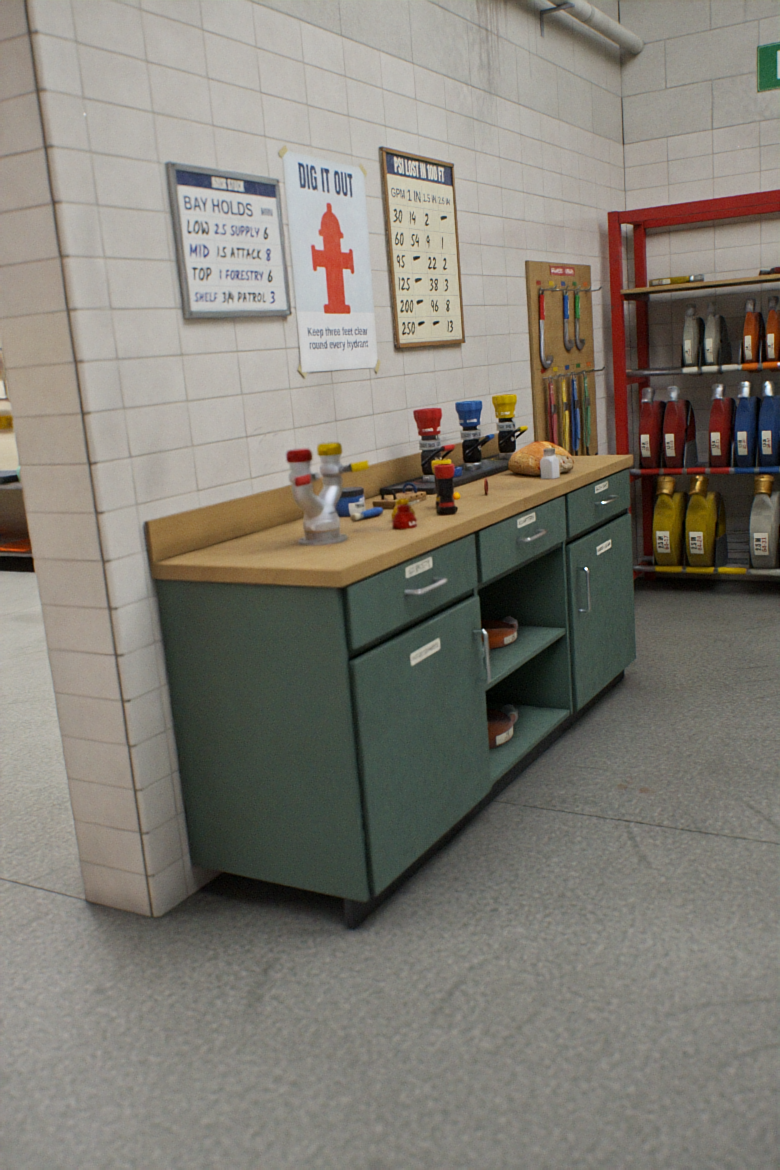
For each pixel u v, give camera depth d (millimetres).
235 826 2610
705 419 5505
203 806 2649
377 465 3406
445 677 2732
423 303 3644
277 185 2907
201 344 2688
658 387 5587
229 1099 1958
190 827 2687
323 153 3120
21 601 6553
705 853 2727
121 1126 1910
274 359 2952
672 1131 1792
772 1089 1870
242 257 2796
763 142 5090
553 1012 2134
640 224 5367
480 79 3990
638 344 5509
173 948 2484
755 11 4986
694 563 5304
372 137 3349
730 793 3064
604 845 2814
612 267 5100
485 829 2963
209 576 2462
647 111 5316
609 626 3829
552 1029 2081
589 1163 1737
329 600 2322
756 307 5266
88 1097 1994
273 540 2720
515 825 2972
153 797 2594
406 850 2586
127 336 2465
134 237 2473
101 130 2374
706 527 5183
